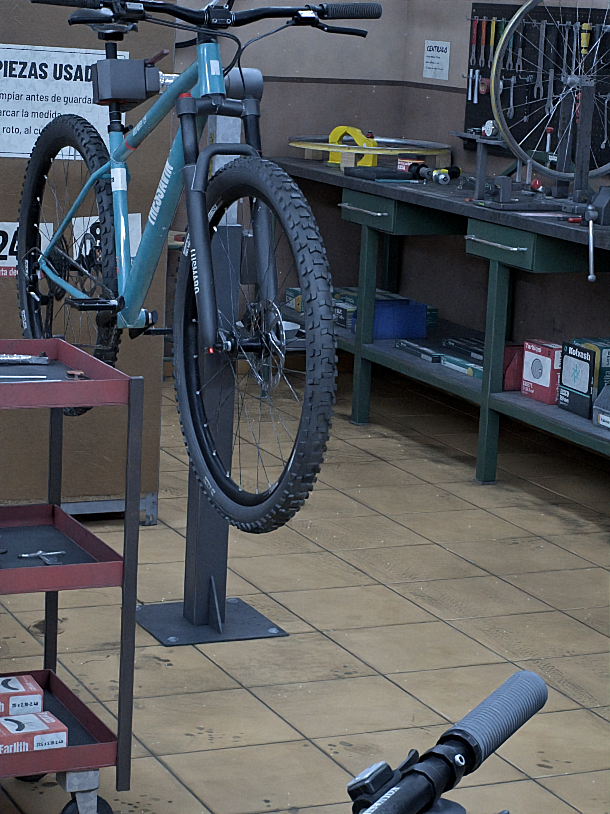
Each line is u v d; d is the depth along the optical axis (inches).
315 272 148.00
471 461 278.65
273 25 325.15
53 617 158.78
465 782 163.03
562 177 262.98
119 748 144.22
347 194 298.08
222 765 164.06
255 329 163.58
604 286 284.09
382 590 215.33
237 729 172.33
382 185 287.27
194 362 170.76
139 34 224.69
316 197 333.96
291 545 231.26
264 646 194.76
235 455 275.09
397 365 286.15
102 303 177.01
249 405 309.13
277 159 323.15
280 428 293.78
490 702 59.14
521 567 226.89
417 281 334.07
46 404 137.61
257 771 163.17
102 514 240.71
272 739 170.42
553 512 252.54
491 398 262.84
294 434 290.20
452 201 269.13
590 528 245.60
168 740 168.98
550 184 295.96
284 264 333.95
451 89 321.53
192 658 190.16
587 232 239.88
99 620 200.18
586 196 261.87
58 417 155.78
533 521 247.60
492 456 265.28
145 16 160.36
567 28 288.04
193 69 166.86
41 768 142.61
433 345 298.08
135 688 181.18
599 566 229.20
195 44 318.51
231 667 188.17
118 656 189.64
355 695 182.27
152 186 228.72
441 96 324.55
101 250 198.25
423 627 203.20
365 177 294.73
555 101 292.58
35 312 209.89
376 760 166.83
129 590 142.15
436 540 236.54
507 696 59.67
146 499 235.91
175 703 177.87
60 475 156.75
